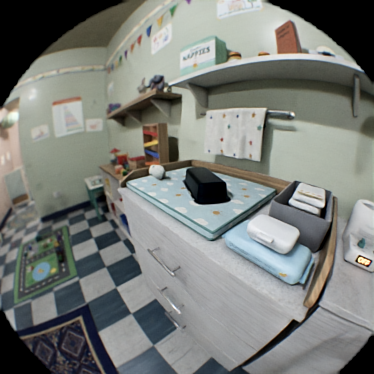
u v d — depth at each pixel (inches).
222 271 12.67
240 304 13.02
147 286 43.27
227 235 14.03
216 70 19.31
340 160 17.14
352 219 12.34
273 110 20.17
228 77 22.14
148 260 30.71
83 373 18.66
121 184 29.20
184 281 20.56
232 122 25.77
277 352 14.12
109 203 81.41
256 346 13.24
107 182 68.55
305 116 18.82
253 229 11.86
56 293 38.64
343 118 14.43
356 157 14.97
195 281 18.07
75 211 93.12
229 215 17.34
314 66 10.97
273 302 9.40
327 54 8.45
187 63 24.22
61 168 79.09
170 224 18.14
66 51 45.27
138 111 52.05
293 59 11.30
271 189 24.99
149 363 25.97
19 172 93.17
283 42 12.65
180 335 33.40
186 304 23.60
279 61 12.93
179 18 24.27
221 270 12.73
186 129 39.11
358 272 9.57
